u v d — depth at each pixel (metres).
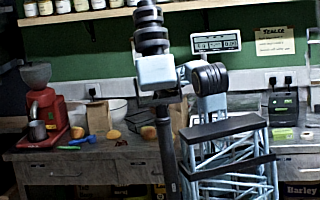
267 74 3.035
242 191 2.195
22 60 3.397
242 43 3.084
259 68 3.107
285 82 3.002
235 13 3.040
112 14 2.940
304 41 3.003
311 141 2.563
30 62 2.929
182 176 2.111
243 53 3.101
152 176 2.771
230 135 2.006
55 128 3.050
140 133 2.845
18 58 3.409
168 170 2.051
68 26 3.285
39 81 2.952
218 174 2.013
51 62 3.385
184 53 3.178
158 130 2.013
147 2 1.997
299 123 2.789
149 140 2.845
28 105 3.014
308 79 3.001
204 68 2.071
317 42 2.666
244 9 3.022
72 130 2.964
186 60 3.188
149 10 1.973
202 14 2.974
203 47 2.953
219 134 1.993
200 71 2.052
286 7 2.967
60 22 3.288
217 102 2.093
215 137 1.992
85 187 3.384
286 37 3.017
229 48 2.927
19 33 3.354
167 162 2.042
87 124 3.036
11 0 3.297
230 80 3.102
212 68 2.065
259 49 3.072
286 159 2.583
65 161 2.858
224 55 3.129
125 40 3.233
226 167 2.015
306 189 3.053
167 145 2.022
